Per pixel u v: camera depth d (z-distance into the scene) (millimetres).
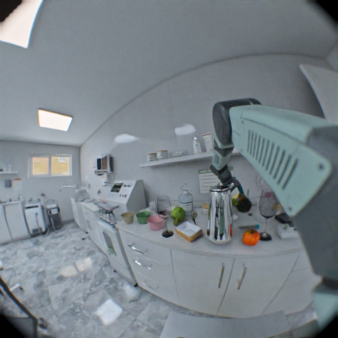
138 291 554
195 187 847
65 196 1980
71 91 706
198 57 646
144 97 1131
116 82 854
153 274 472
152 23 301
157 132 1028
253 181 619
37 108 598
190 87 836
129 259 586
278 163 56
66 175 2165
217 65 677
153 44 494
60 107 842
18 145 835
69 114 1068
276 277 153
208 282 304
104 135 1616
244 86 591
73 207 1756
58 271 461
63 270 515
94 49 385
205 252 307
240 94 621
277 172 58
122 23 252
